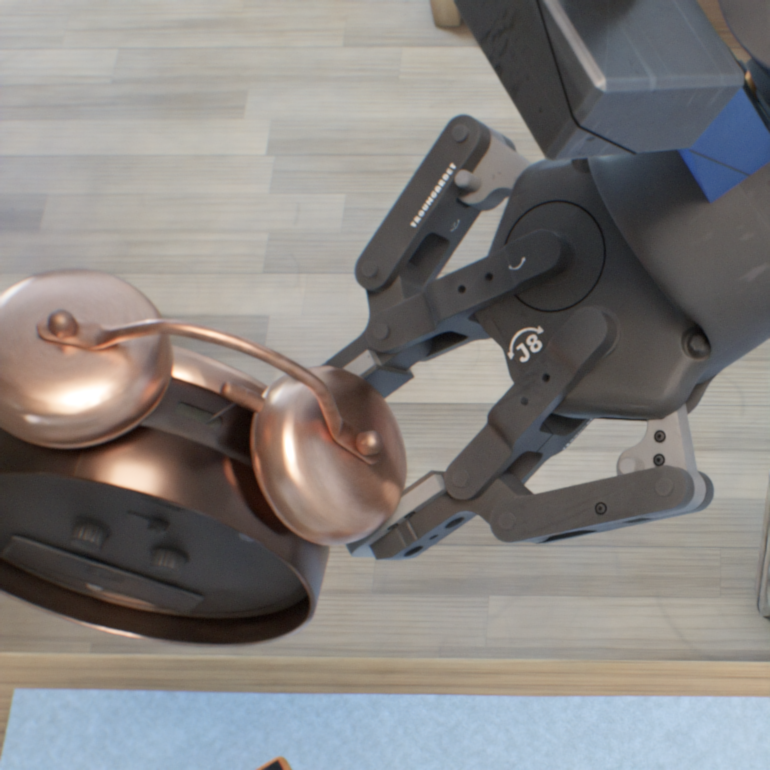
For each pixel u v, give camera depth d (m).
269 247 1.960
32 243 1.969
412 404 1.857
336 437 0.405
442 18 2.103
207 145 2.034
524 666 0.797
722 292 0.385
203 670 0.798
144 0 2.150
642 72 0.281
